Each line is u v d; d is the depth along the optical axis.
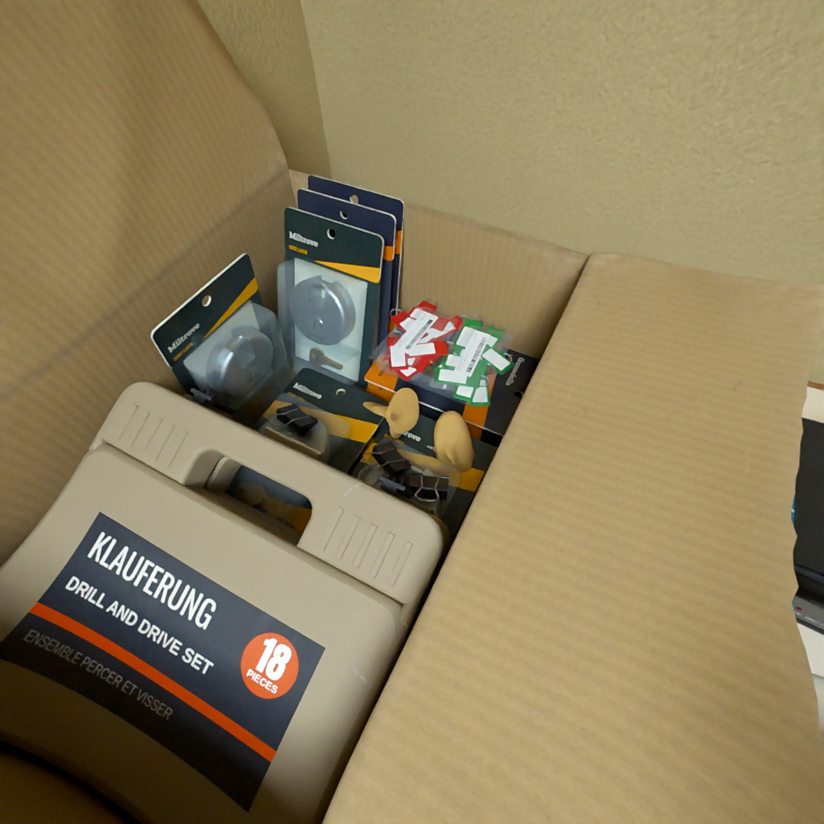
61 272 0.322
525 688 0.212
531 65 0.448
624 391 0.303
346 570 0.300
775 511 0.245
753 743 0.195
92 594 0.322
